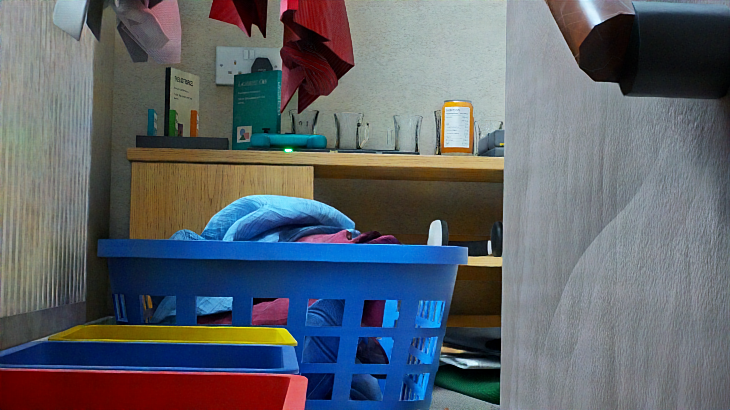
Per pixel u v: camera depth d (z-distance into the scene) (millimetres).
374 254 1592
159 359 1212
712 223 341
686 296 361
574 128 503
